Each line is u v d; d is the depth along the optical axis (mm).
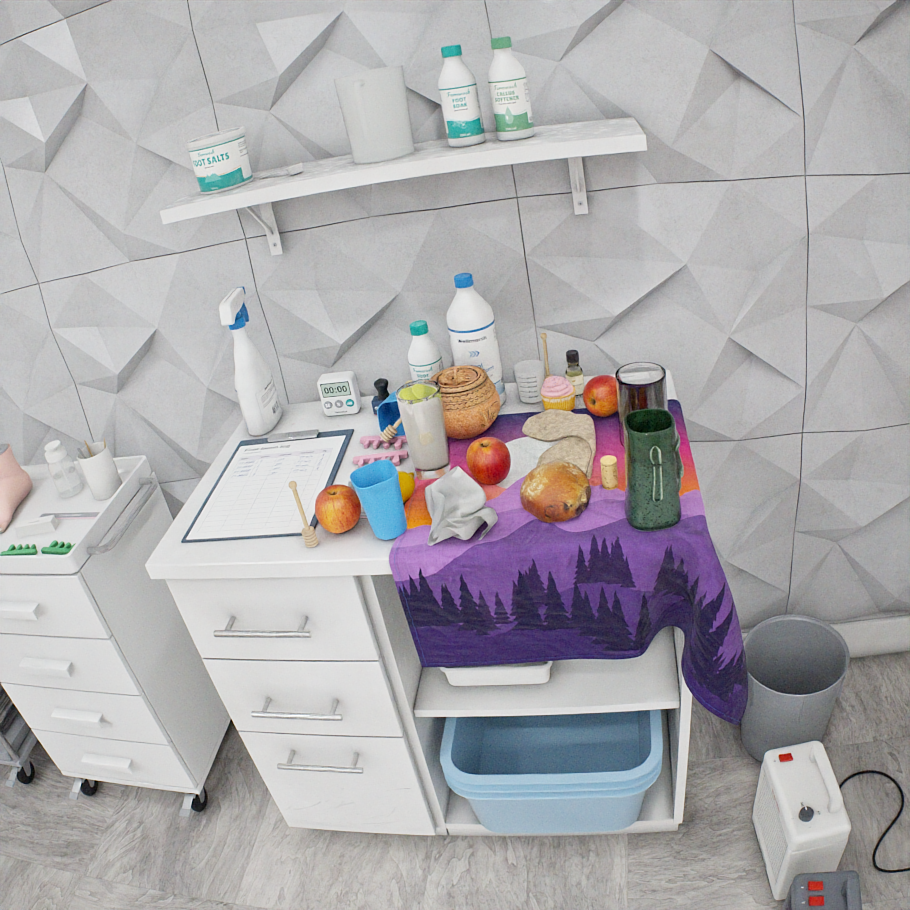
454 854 1584
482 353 1390
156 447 1816
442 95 1190
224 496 1345
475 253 1468
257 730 1421
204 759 1758
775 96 1216
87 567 1420
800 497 1626
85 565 1414
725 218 1350
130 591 1555
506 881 1503
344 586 1194
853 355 1451
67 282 1614
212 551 1215
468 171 1384
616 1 1184
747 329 1441
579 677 1364
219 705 1866
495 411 1337
